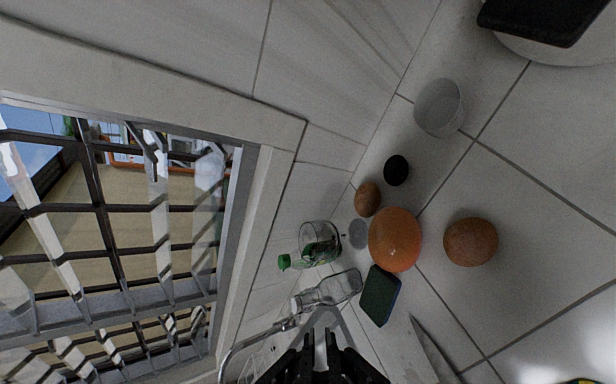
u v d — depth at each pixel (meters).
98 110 0.195
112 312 0.389
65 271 0.284
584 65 0.149
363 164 0.429
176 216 2.404
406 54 0.323
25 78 0.121
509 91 0.221
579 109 0.169
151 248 0.437
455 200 0.276
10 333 0.284
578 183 0.170
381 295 0.352
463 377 0.255
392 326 0.359
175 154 0.344
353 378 0.173
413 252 0.279
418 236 0.282
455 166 0.278
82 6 0.124
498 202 0.232
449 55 0.281
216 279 0.563
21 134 0.211
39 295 0.345
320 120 0.315
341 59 0.269
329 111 0.314
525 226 0.208
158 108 0.185
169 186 2.687
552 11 0.110
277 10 0.197
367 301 0.379
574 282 0.170
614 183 0.150
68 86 0.138
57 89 0.135
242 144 0.325
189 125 0.211
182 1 0.156
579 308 0.166
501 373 0.218
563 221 0.180
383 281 0.349
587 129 0.164
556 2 0.109
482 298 0.243
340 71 0.280
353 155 0.416
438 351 0.280
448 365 0.266
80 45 0.130
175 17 0.159
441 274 0.290
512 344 0.212
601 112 0.157
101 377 0.567
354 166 0.442
